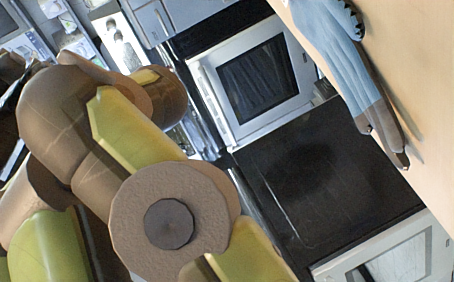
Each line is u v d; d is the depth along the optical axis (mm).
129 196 88
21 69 311
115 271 99
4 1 5455
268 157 2661
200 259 87
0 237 110
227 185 96
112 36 3509
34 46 5904
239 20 3130
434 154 413
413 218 2369
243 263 87
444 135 380
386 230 2372
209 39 3115
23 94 93
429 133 402
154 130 93
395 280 2955
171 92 139
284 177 2592
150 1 2638
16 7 5531
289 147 2660
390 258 3001
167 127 140
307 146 2641
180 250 87
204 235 87
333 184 2520
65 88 90
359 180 2500
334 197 2490
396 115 446
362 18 410
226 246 87
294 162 2617
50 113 90
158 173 88
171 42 3169
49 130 90
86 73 93
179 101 140
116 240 88
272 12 3113
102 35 3490
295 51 3327
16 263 102
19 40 5789
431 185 452
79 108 90
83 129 90
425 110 388
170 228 87
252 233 90
